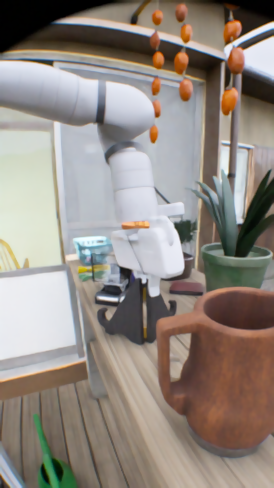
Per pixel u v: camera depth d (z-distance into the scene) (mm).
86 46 1048
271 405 224
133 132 357
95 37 990
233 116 1475
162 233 338
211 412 231
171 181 1531
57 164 1202
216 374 226
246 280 524
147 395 349
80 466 900
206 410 234
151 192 385
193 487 224
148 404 333
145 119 346
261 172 3337
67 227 1320
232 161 1560
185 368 278
